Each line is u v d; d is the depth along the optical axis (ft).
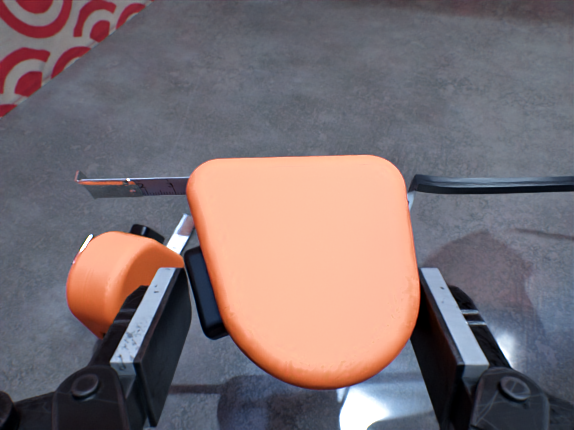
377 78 1.396
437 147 1.156
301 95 1.352
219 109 1.322
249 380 0.763
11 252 0.984
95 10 1.603
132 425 0.277
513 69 1.393
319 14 1.730
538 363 0.758
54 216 1.053
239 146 1.198
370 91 1.348
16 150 1.235
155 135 1.250
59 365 0.798
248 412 0.727
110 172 1.152
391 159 1.132
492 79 1.360
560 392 0.724
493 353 0.297
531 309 0.828
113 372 0.266
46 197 1.099
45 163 1.190
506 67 1.403
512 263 0.899
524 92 1.305
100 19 1.637
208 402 0.741
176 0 1.892
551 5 1.685
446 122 1.226
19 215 1.061
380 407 0.722
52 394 0.270
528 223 0.968
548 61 1.415
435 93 1.324
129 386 0.275
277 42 1.591
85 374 0.259
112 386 0.256
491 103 1.276
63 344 0.826
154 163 1.168
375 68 1.437
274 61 1.500
